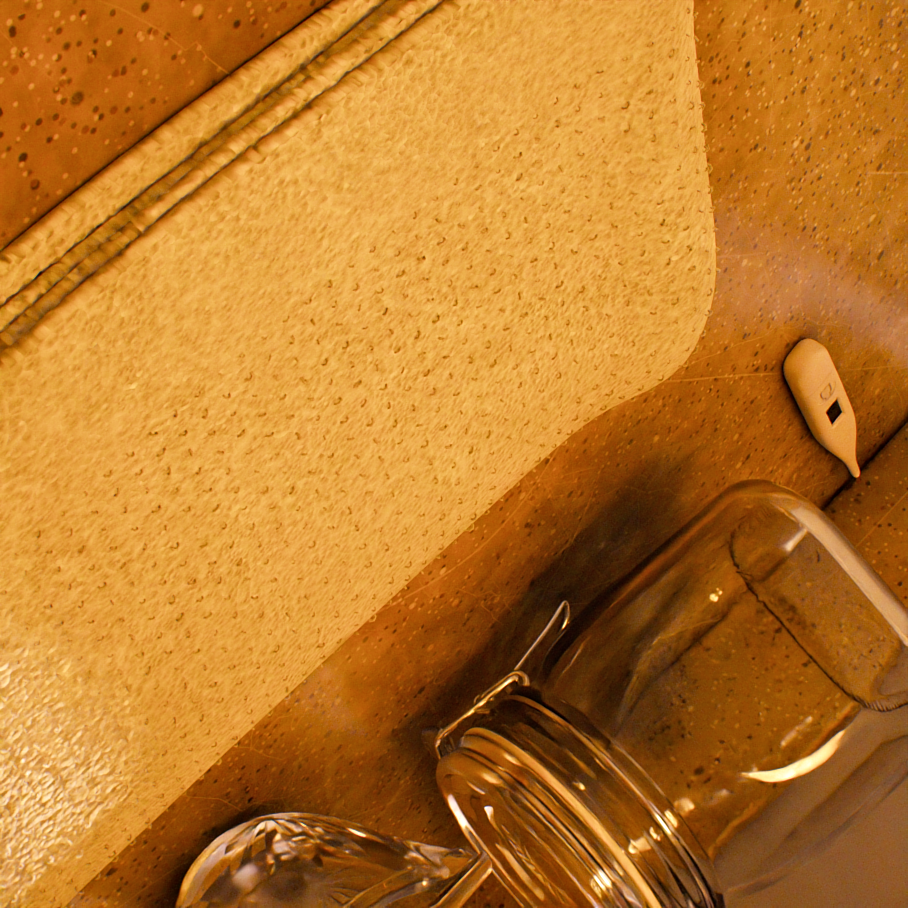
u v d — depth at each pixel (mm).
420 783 717
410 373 535
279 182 451
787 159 662
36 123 422
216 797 622
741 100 621
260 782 636
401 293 512
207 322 460
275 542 532
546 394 586
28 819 518
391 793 705
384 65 455
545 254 550
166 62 439
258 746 624
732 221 658
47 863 533
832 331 760
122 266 431
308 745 645
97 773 529
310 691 628
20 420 432
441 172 493
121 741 529
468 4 464
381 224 488
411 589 639
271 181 449
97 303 430
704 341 690
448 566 647
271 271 466
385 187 480
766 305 708
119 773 534
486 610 682
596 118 527
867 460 855
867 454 851
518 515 662
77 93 425
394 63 457
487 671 707
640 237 570
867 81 673
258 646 550
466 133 491
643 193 557
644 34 512
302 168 454
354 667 639
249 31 452
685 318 603
